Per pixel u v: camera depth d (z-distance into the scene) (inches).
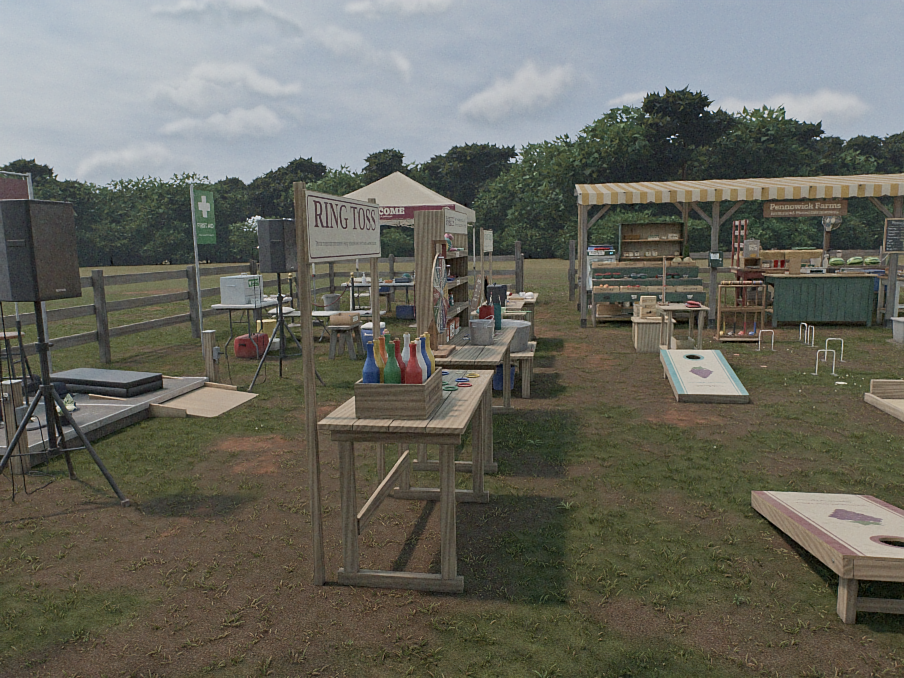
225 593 112.96
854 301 422.69
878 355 323.08
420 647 95.70
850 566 97.57
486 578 116.26
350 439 110.78
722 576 115.34
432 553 126.03
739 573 115.51
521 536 132.54
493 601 108.77
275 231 264.64
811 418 214.00
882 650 93.94
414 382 109.21
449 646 96.88
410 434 108.84
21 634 102.06
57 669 93.36
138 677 91.26
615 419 217.44
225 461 182.65
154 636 100.84
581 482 161.46
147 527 140.37
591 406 235.07
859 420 210.59
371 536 133.47
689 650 94.81
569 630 100.26
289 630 101.71
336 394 261.97
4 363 348.18
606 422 214.08
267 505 149.46
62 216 147.38
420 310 185.12
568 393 255.77
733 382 244.36
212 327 487.25
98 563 124.68
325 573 119.17
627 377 283.26
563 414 225.00
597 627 100.89
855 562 97.47
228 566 122.50
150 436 207.99
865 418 212.74
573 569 118.83
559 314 528.92
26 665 94.40
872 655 92.87
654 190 425.41
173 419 228.62
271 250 266.11
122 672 92.07
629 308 527.57
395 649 96.42
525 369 247.72
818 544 106.97
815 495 140.50
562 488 157.79
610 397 247.93
